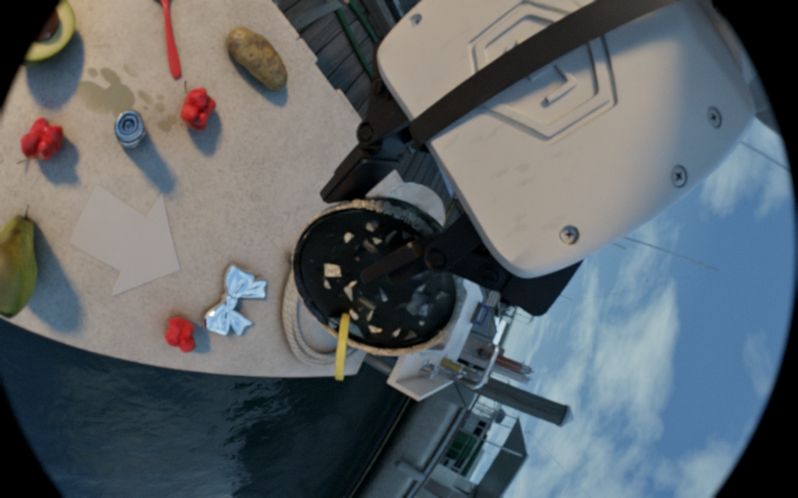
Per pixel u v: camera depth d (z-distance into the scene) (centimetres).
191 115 17.2
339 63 116.1
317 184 37.9
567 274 7.3
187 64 16.9
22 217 6.1
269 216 32.5
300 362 44.5
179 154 20.2
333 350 52.4
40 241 8.6
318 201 39.0
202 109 18.5
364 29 119.2
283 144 30.9
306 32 92.8
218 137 23.3
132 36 10.4
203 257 25.7
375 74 9.9
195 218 23.8
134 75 12.8
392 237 14.2
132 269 18.3
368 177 12.5
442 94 6.3
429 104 6.7
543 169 5.3
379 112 9.5
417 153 207.3
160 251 20.9
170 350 23.2
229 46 18.6
